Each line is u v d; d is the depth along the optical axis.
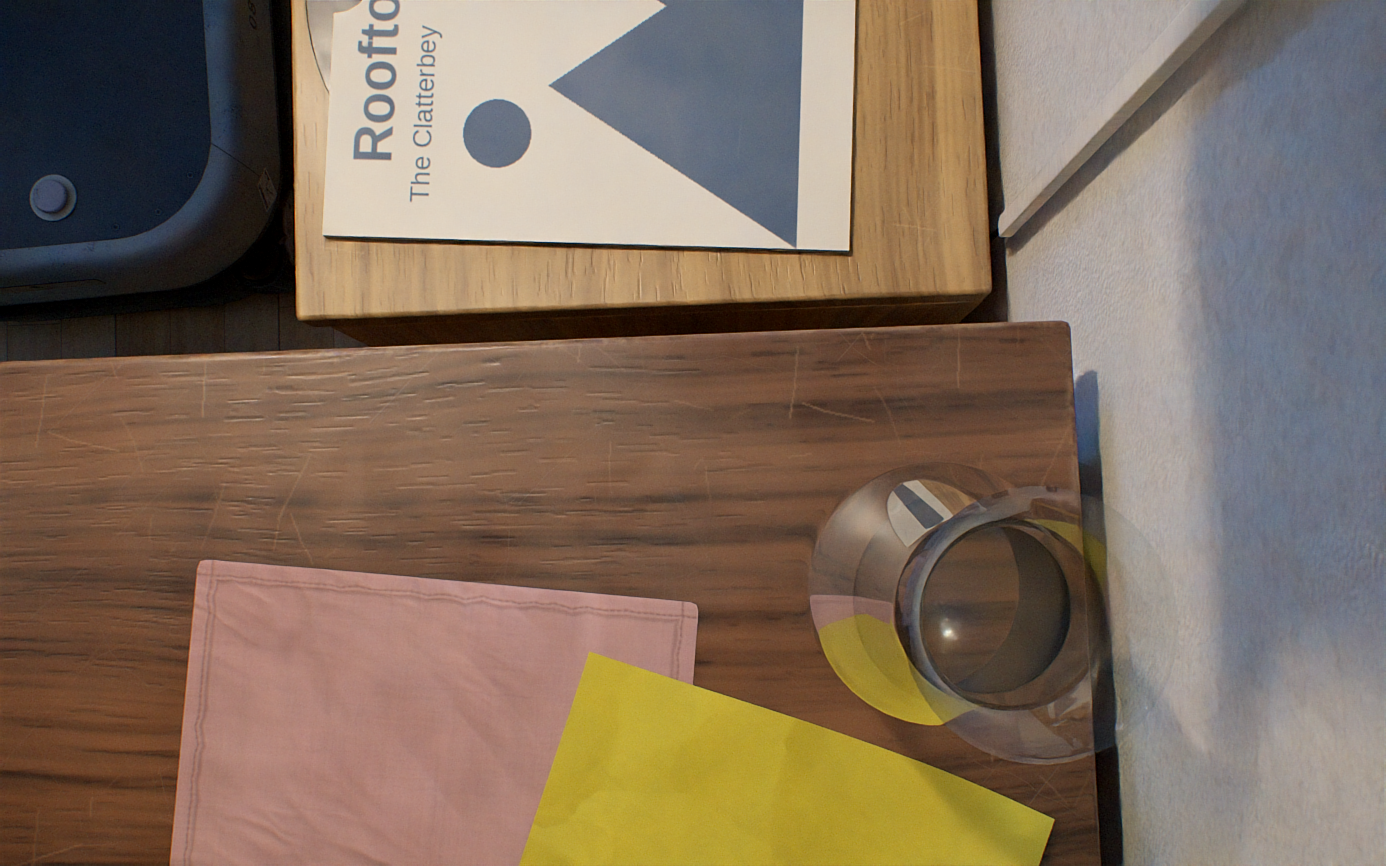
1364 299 0.320
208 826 0.509
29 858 0.510
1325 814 0.352
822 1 0.686
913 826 0.506
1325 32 0.335
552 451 0.518
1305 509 0.357
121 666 0.515
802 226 0.678
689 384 0.519
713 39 0.686
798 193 0.680
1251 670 0.398
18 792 0.512
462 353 0.521
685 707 0.509
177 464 0.520
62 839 0.510
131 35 1.168
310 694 0.512
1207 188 0.419
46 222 1.157
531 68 0.686
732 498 0.516
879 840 0.506
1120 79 0.503
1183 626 0.456
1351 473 0.330
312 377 0.521
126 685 0.514
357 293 0.685
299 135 0.691
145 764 0.512
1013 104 0.681
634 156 0.682
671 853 0.506
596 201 0.681
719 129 0.682
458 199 0.682
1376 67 0.310
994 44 0.721
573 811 0.507
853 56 0.684
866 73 0.689
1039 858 0.496
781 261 0.683
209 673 0.513
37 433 0.521
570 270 0.685
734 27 0.686
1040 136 0.628
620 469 0.517
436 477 0.518
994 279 0.744
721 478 0.516
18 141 1.163
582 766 0.508
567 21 0.687
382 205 0.682
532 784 0.509
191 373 0.522
